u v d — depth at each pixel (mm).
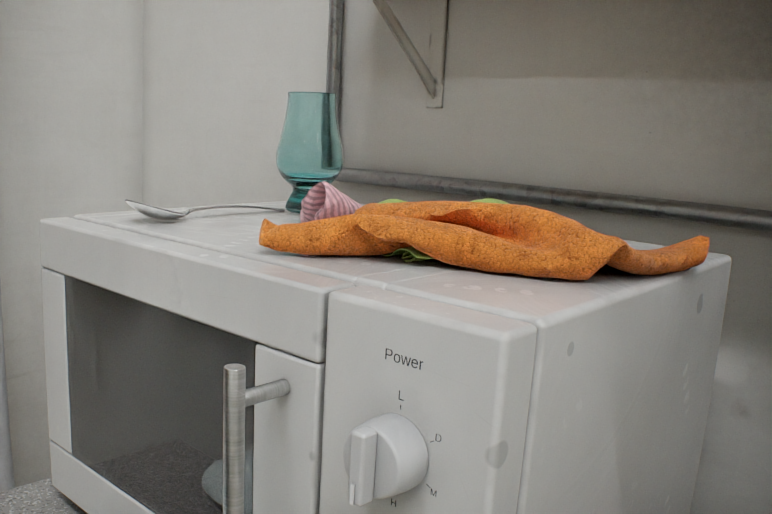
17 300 1167
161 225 608
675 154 668
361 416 392
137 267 531
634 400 456
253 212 719
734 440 656
